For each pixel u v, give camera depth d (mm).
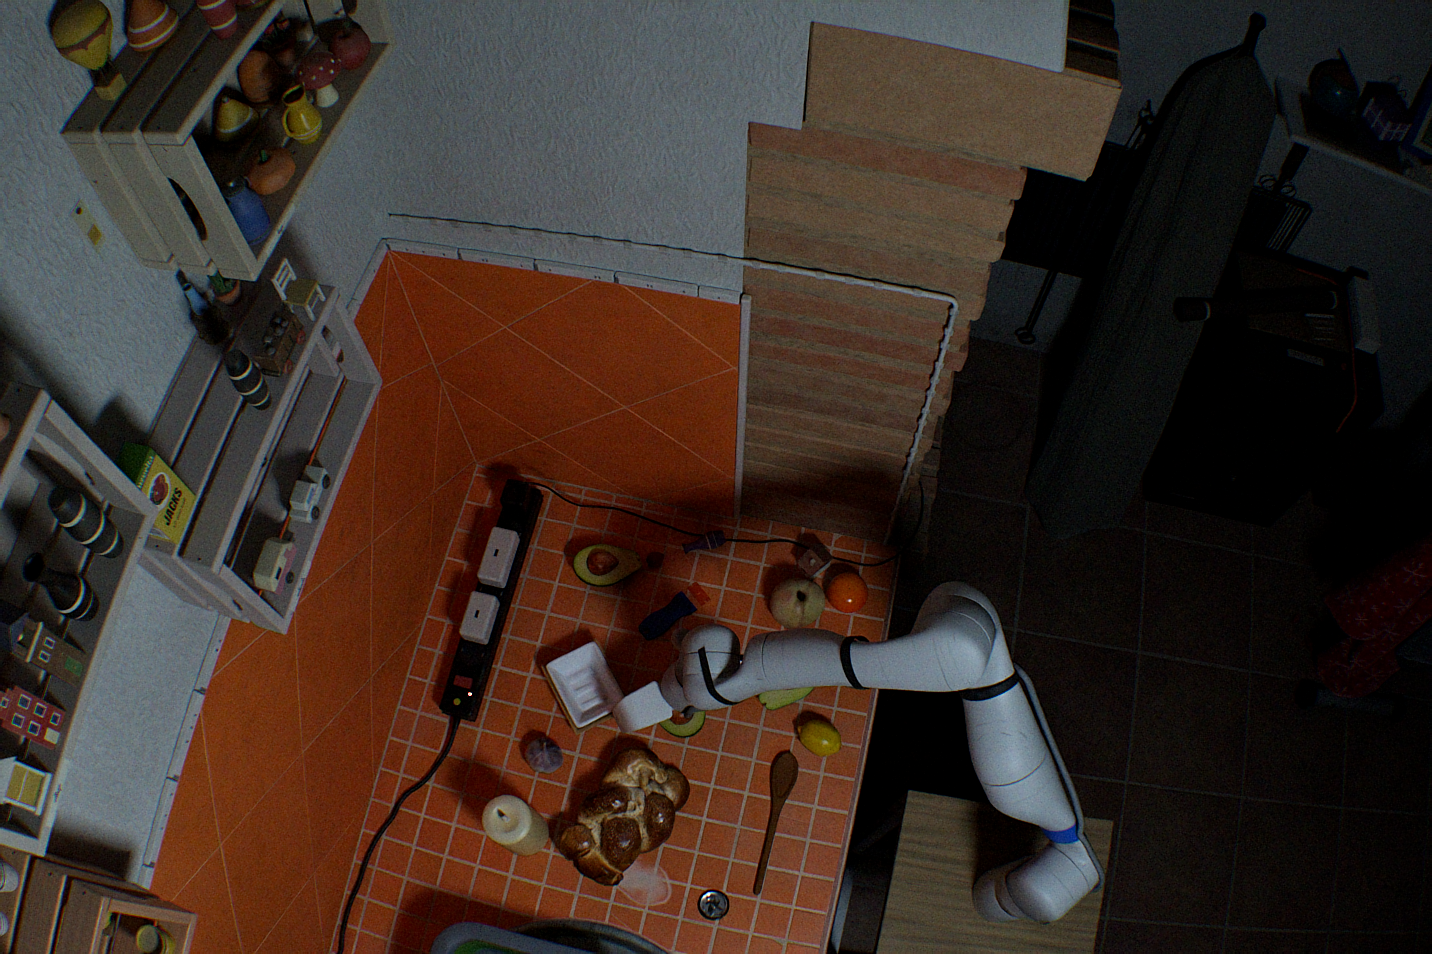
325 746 1289
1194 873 2270
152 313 778
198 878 965
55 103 577
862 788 2399
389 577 1434
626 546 1673
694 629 1254
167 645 890
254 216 714
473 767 1508
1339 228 2142
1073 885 1178
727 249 1098
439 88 949
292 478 957
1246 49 1750
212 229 676
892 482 1486
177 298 811
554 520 1693
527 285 1222
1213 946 2179
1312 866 2253
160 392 816
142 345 773
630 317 1239
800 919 1409
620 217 1086
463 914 1406
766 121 912
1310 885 2229
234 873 1052
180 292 813
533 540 1676
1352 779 2353
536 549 1669
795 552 1668
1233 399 2170
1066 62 777
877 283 1081
